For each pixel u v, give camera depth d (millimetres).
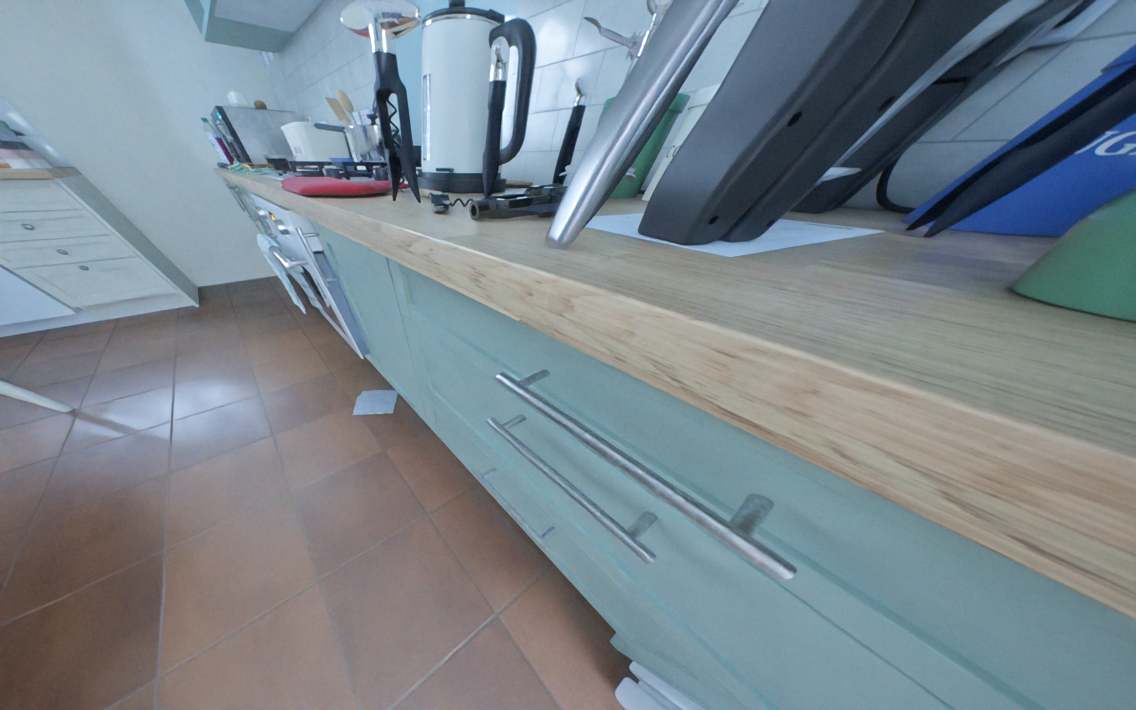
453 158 427
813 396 75
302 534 738
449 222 228
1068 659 93
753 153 125
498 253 150
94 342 1494
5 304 1401
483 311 246
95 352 1417
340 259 589
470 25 325
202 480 858
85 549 703
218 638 575
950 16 100
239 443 972
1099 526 53
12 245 1284
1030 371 67
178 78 1437
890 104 123
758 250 162
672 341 96
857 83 111
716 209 147
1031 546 60
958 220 191
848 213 308
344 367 1340
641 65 104
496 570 678
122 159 1535
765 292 108
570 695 519
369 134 780
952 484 64
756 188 142
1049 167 164
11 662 544
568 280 117
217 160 1723
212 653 558
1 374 1264
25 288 1396
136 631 582
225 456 929
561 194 238
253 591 639
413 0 649
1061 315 94
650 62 101
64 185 1235
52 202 1253
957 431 60
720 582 200
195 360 1371
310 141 1127
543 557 701
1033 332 84
